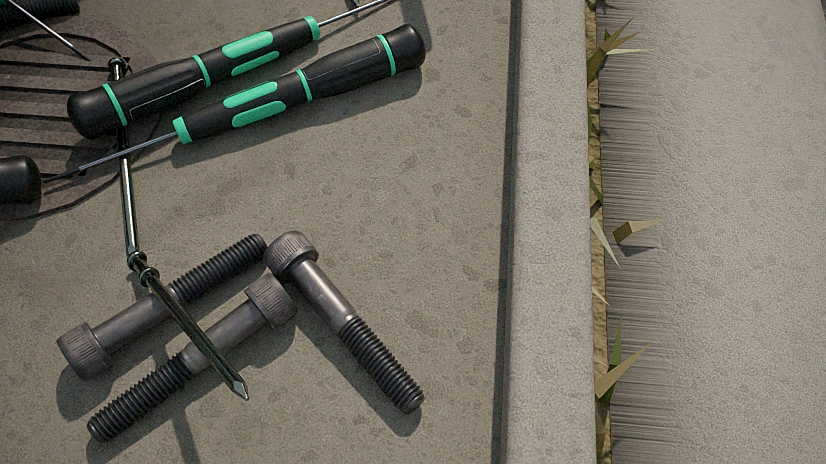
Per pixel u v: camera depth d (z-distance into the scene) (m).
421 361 0.233
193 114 0.268
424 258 0.252
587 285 0.221
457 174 0.269
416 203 0.263
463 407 0.226
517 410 0.202
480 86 0.289
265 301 0.227
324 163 0.272
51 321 0.241
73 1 0.305
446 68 0.294
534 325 0.213
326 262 0.251
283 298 0.228
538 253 0.225
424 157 0.273
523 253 0.226
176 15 0.310
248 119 0.273
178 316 0.214
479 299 0.244
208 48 0.300
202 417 0.225
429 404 0.226
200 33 0.305
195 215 0.261
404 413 0.225
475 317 0.241
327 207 0.262
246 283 0.247
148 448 0.220
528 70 0.263
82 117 0.257
